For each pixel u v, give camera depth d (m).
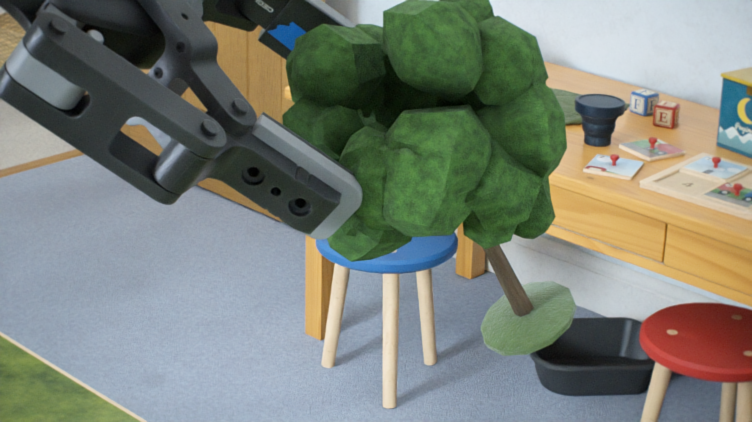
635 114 2.705
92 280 3.238
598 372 2.748
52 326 3.019
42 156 3.994
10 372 1.013
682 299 2.954
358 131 0.431
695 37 2.788
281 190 0.412
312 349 2.951
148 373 2.839
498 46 0.422
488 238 0.438
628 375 2.758
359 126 0.445
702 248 2.260
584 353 2.933
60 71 0.375
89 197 3.710
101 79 0.375
